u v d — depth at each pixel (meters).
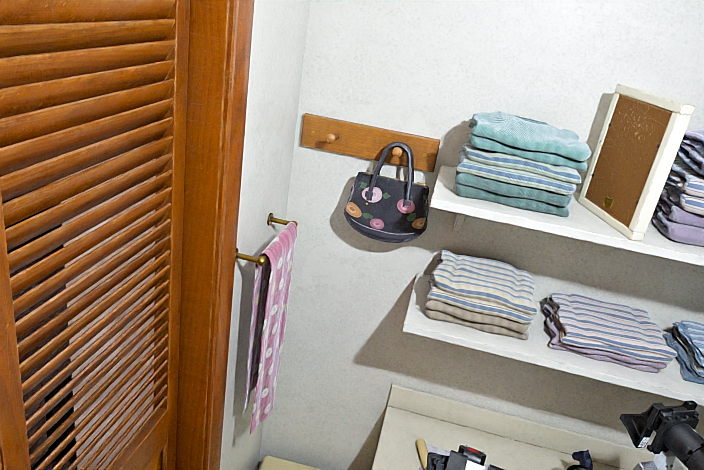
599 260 1.381
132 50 0.783
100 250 0.811
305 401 1.741
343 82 1.355
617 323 1.274
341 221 1.491
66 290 0.755
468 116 1.322
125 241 0.894
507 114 1.205
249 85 1.054
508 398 1.581
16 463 0.728
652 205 1.055
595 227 1.122
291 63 1.270
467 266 1.327
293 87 1.325
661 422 1.026
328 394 1.712
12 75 0.595
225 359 1.225
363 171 1.427
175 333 1.129
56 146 0.684
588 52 1.219
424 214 1.342
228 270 1.122
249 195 1.192
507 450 1.569
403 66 1.312
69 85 0.676
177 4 0.861
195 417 1.234
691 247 1.099
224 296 1.140
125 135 0.808
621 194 1.118
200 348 1.159
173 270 1.055
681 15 1.157
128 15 0.771
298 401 1.747
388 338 1.593
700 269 1.337
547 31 1.221
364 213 1.361
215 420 1.268
